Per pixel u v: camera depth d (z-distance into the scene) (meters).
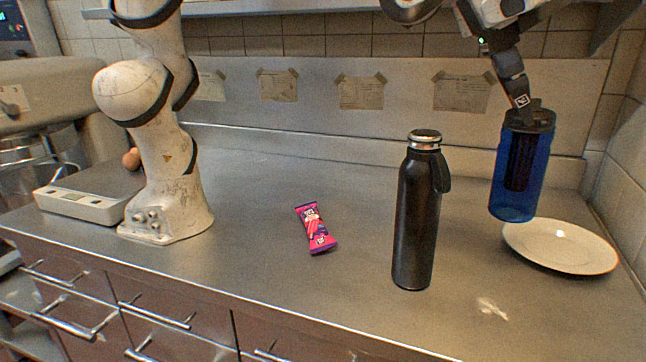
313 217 0.796
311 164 1.184
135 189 0.897
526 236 0.752
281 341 0.669
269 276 0.662
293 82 1.164
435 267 0.673
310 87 1.150
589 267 0.636
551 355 0.491
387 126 1.105
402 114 1.072
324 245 0.721
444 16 0.928
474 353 0.498
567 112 0.908
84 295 0.912
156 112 0.651
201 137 1.391
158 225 0.777
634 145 0.771
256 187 1.028
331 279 0.650
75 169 1.398
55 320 0.919
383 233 0.786
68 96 1.232
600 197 0.904
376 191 0.982
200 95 1.330
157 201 0.759
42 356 1.370
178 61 0.698
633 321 0.542
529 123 0.516
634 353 0.491
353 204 0.916
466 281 0.635
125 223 0.841
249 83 1.230
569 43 0.852
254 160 1.234
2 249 1.812
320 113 1.174
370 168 1.138
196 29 1.228
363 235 0.781
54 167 1.416
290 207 0.910
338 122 1.163
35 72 1.131
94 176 0.984
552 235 0.753
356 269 0.674
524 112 0.508
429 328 0.540
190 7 0.889
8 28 1.433
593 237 0.719
